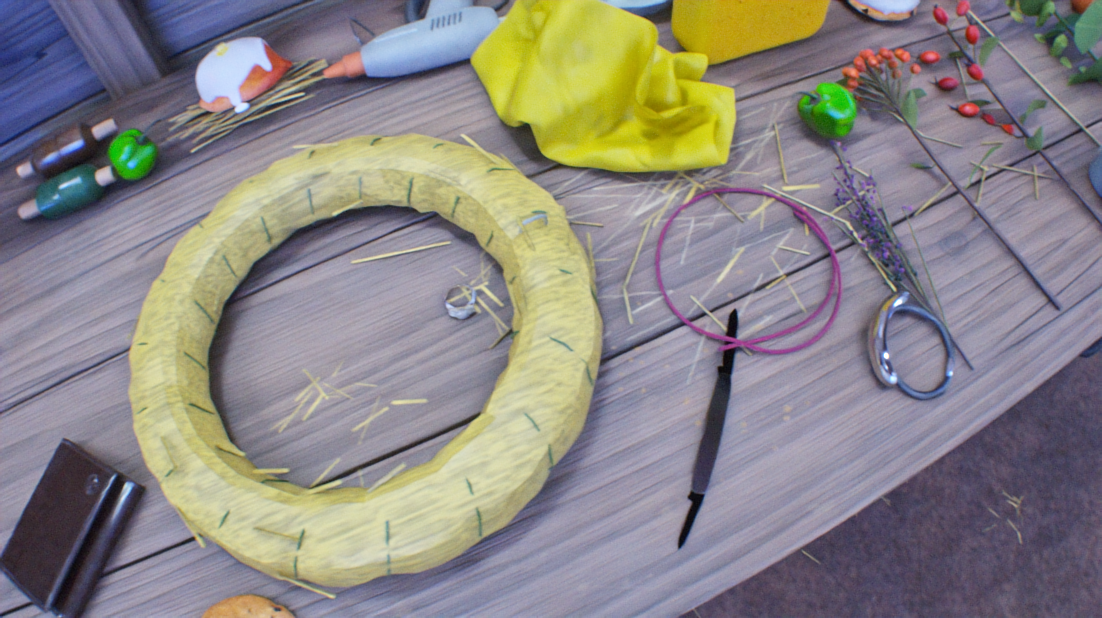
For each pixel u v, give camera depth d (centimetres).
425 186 43.4
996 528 108.7
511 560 35.1
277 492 32.6
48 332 43.8
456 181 42.2
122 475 36.6
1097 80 52.8
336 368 41.3
